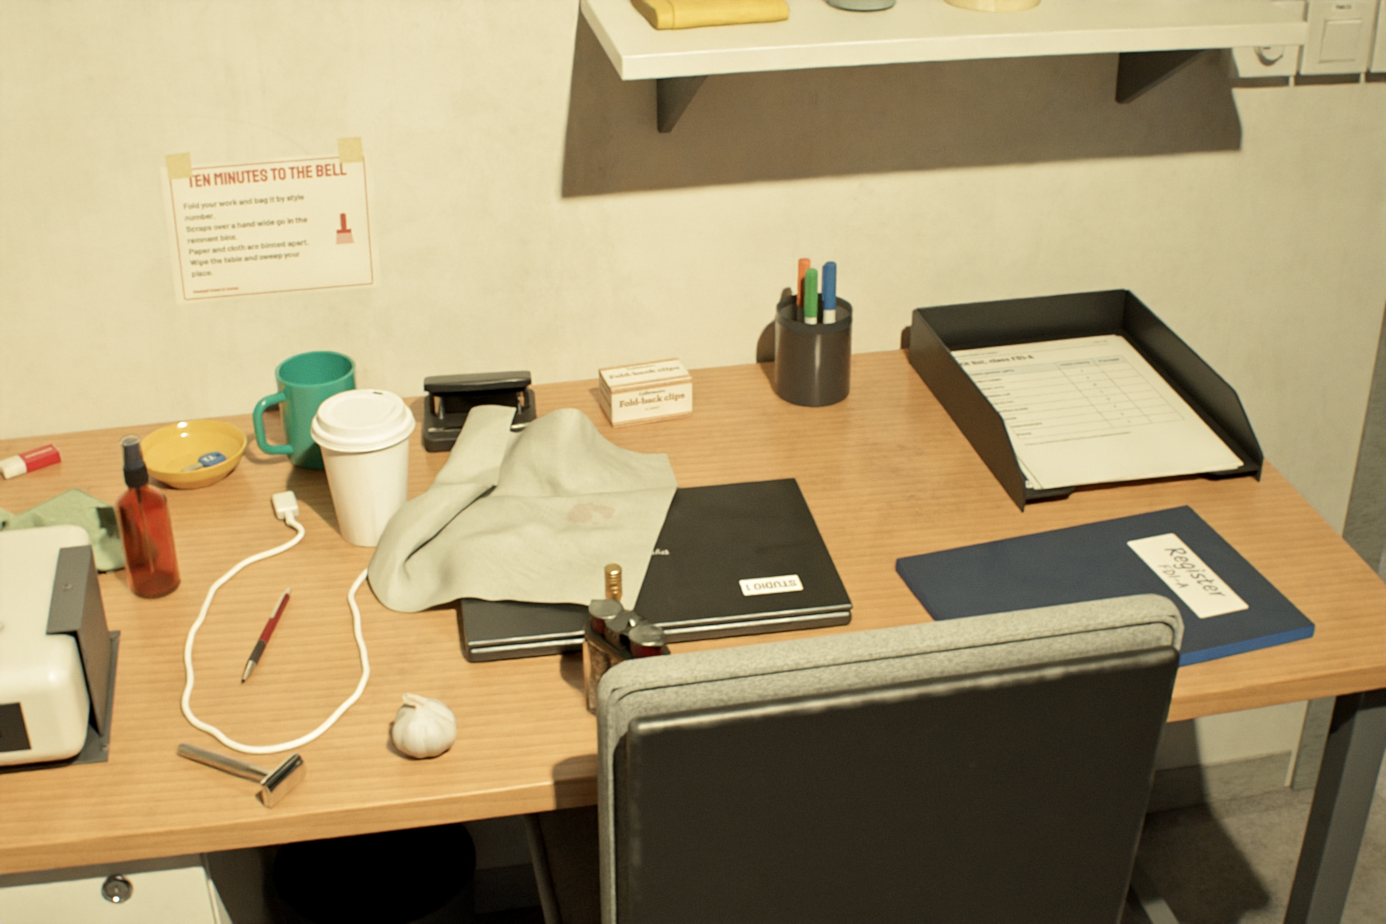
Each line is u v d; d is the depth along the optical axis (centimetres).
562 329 195.2
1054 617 129.2
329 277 186.9
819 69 186.5
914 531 169.7
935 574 160.6
